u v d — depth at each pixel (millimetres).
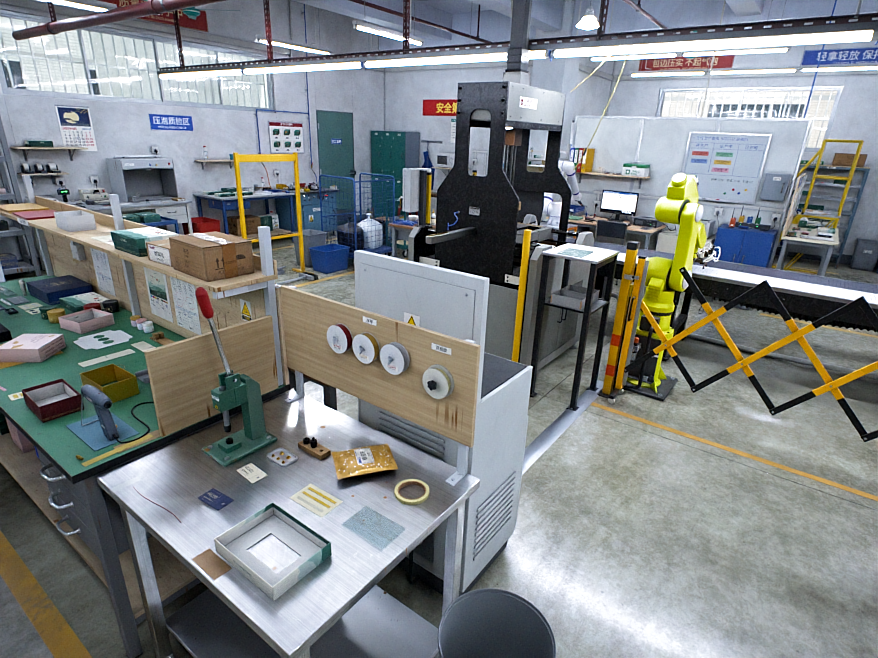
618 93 9871
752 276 4068
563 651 1864
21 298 2804
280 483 1466
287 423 1766
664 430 3334
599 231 6679
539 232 4141
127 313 2662
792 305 3734
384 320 1531
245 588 1128
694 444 3192
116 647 1811
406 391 1558
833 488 2830
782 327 5361
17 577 2069
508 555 2282
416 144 9928
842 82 7922
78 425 1664
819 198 8073
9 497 2503
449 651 1548
